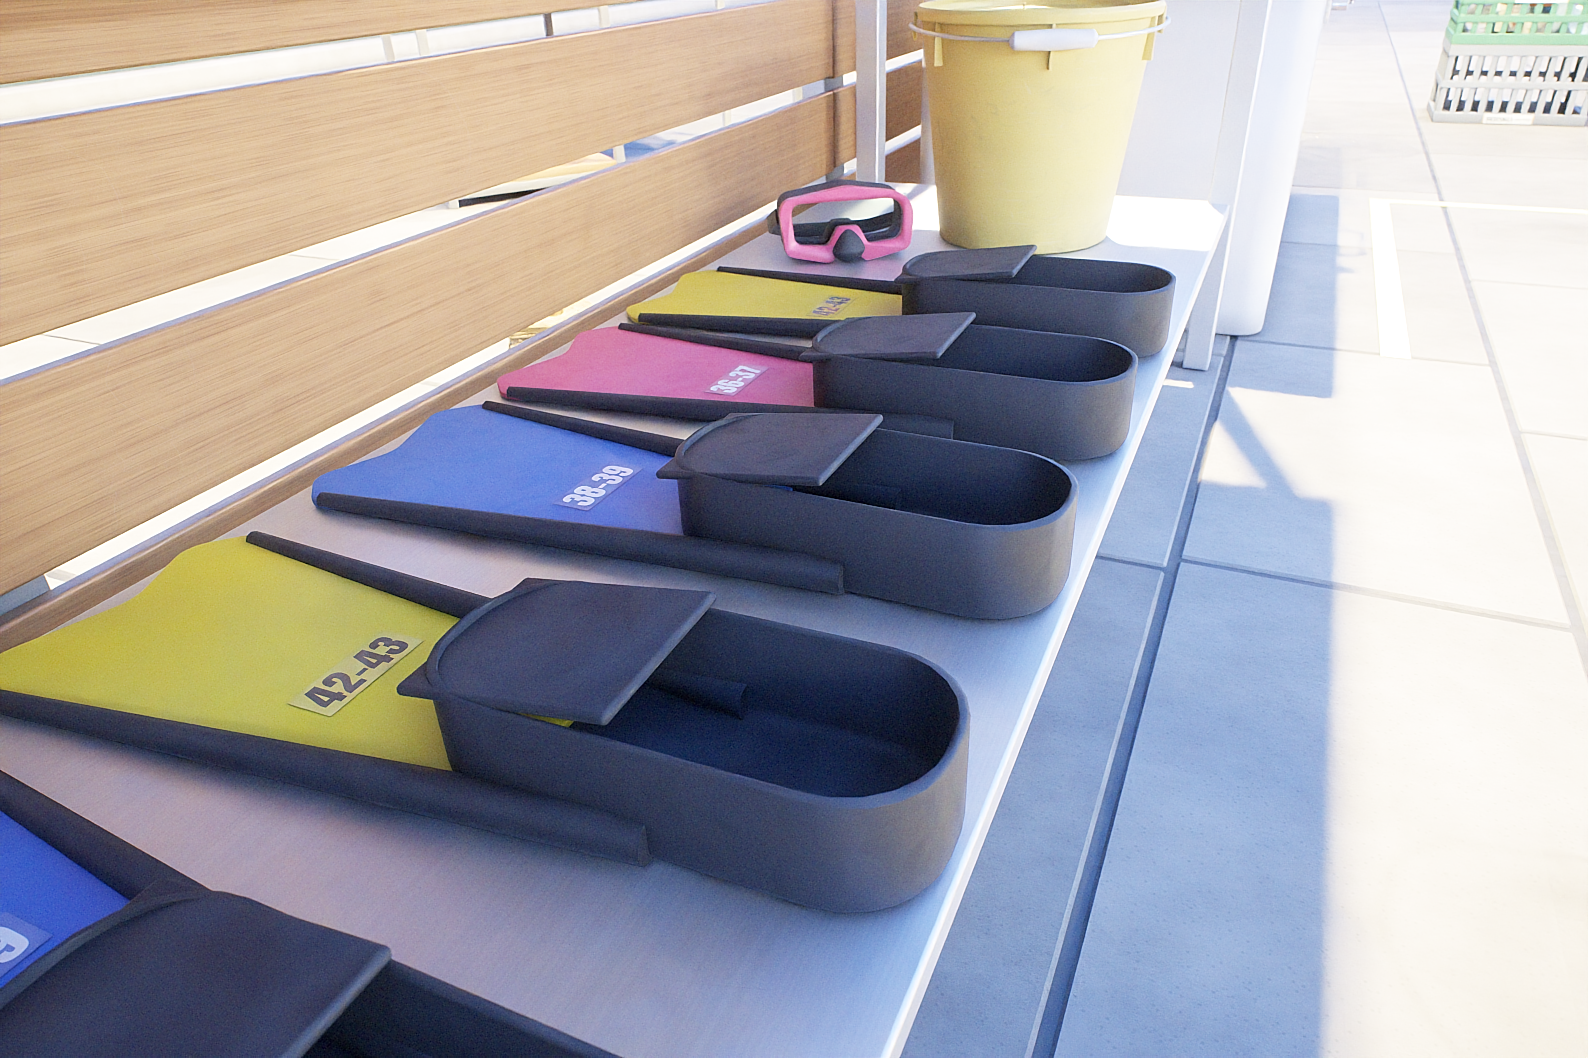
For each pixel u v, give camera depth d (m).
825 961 0.406
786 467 0.621
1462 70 3.186
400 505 0.718
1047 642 0.581
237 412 0.760
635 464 0.774
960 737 0.421
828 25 1.549
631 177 1.159
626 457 0.785
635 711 0.532
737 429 0.694
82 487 0.668
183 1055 0.304
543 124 1.009
